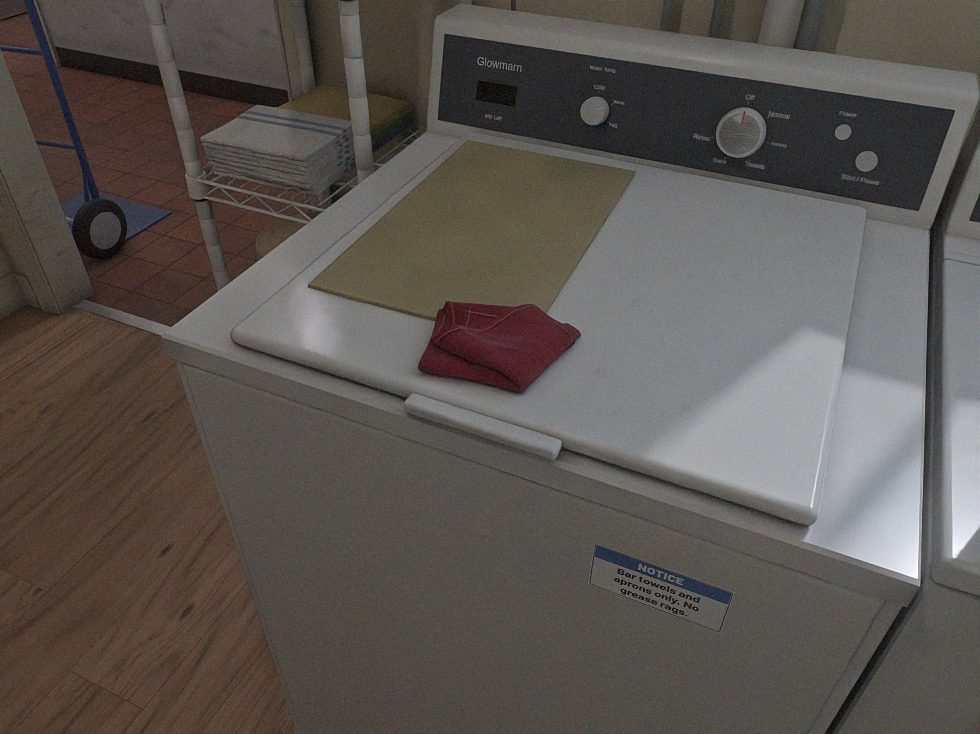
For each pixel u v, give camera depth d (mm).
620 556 658
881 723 692
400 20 1312
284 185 1188
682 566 633
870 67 919
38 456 1876
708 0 1098
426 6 1278
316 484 794
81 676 1444
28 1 2143
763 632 640
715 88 956
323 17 1370
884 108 893
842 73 903
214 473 879
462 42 1061
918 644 616
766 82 932
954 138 878
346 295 764
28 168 2100
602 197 927
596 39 996
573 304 761
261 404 750
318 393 701
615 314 748
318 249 875
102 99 3665
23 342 2221
